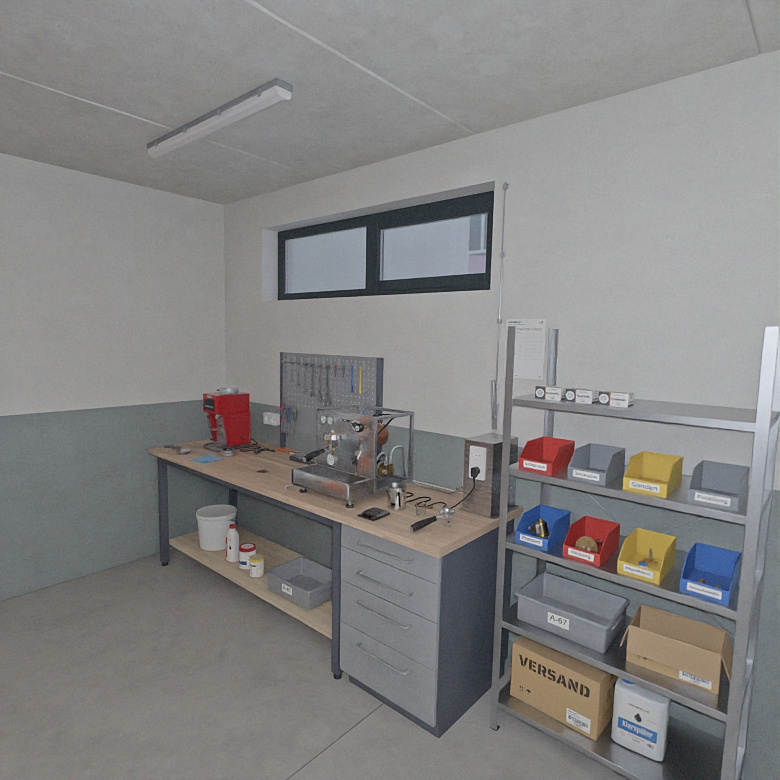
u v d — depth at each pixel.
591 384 2.361
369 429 2.600
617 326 2.270
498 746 2.207
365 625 2.415
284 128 2.637
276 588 3.098
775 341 1.549
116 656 2.762
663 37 1.783
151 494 3.983
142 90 2.257
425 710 2.205
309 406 3.620
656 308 2.163
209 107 2.411
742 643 1.655
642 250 2.184
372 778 2.033
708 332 2.045
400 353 3.097
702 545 1.944
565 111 2.359
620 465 2.072
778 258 1.886
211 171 3.360
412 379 3.049
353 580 2.449
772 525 1.949
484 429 2.748
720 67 1.964
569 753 2.178
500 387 2.669
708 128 2.001
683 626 2.025
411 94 2.239
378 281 3.341
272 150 2.955
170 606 3.280
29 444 3.343
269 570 3.160
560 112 2.374
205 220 4.126
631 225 2.206
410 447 2.824
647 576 1.862
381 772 2.062
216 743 2.190
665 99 2.091
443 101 2.299
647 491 1.843
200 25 1.772
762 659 1.998
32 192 3.240
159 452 3.639
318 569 3.260
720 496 1.696
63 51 1.955
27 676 2.588
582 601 2.339
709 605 1.712
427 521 2.254
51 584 3.510
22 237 3.220
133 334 3.779
